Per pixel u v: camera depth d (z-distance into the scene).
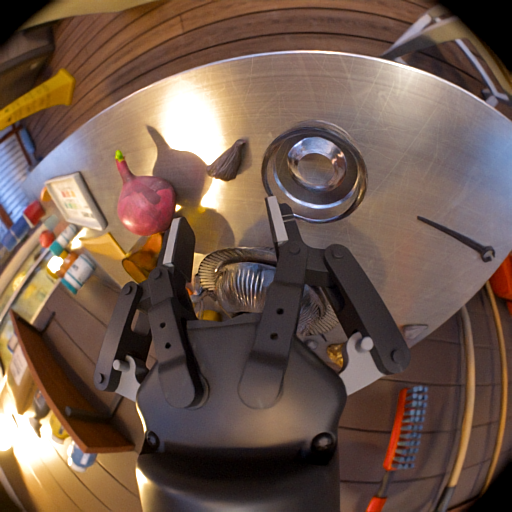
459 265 0.137
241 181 0.187
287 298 0.069
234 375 0.064
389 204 0.141
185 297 0.108
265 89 0.110
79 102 0.934
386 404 0.372
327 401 0.052
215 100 0.128
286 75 0.097
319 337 0.386
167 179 0.217
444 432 0.239
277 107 0.120
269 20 0.400
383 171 0.123
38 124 1.183
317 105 0.108
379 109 0.089
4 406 0.340
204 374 0.066
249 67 0.099
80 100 0.928
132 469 0.318
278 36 0.464
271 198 0.109
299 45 0.476
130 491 0.263
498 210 0.074
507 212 0.066
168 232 0.119
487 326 0.374
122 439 0.365
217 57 0.616
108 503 0.207
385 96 0.080
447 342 0.419
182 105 0.138
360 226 0.171
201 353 0.071
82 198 0.319
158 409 0.060
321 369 0.059
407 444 0.213
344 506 0.203
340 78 0.084
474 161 0.068
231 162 0.159
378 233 0.167
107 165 0.229
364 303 0.066
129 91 0.845
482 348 0.339
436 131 0.076
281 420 0.052
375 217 0.157
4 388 0.414
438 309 0.194
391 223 0.152
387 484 0.182
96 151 0.212
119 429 0.405
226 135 0.153
